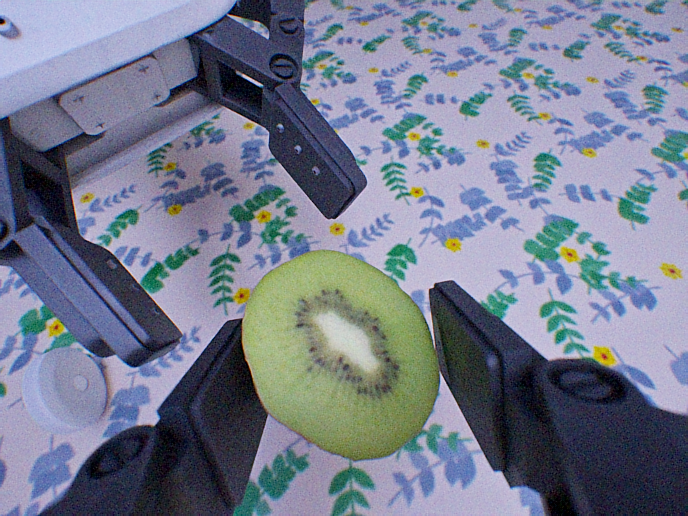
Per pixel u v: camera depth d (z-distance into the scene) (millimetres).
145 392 210
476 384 62
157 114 111
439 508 169
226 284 249
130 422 201
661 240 246
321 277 88
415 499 172
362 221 274
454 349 73
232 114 368
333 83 389
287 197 294
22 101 70
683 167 284
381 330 86
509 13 457
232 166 321
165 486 51
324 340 79
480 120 335
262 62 91
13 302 253
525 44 410
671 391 191
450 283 84
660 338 208
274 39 100
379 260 252
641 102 335
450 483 174
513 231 259
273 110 93
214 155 332
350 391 75
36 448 196
